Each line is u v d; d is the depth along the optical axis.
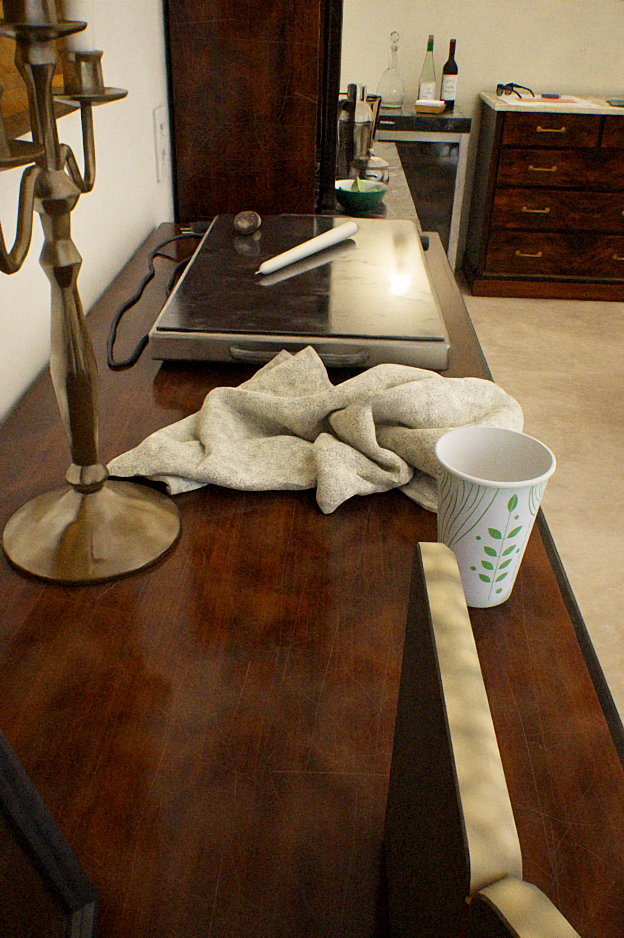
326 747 0.473
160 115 1.470
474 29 4.039
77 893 0.372
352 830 0.427
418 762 0.306
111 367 0.927
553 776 0.460
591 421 3.004
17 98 0.692
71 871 0.367
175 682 0.513
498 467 0.595
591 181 3.915
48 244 0.531
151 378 0.905
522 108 3.747
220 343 0.901
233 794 0.444
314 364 0.846
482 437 0.588
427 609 0.296
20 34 0.458
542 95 3.975
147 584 0.596
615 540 2.352
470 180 4.389
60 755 0.463
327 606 0.581
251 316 0.939
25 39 0.468
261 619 0.567
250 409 0.776
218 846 0.417
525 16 4.004
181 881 0.400
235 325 0.913
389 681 0.520
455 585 0.309
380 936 0.380
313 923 0.384
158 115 1.454
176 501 0.692
